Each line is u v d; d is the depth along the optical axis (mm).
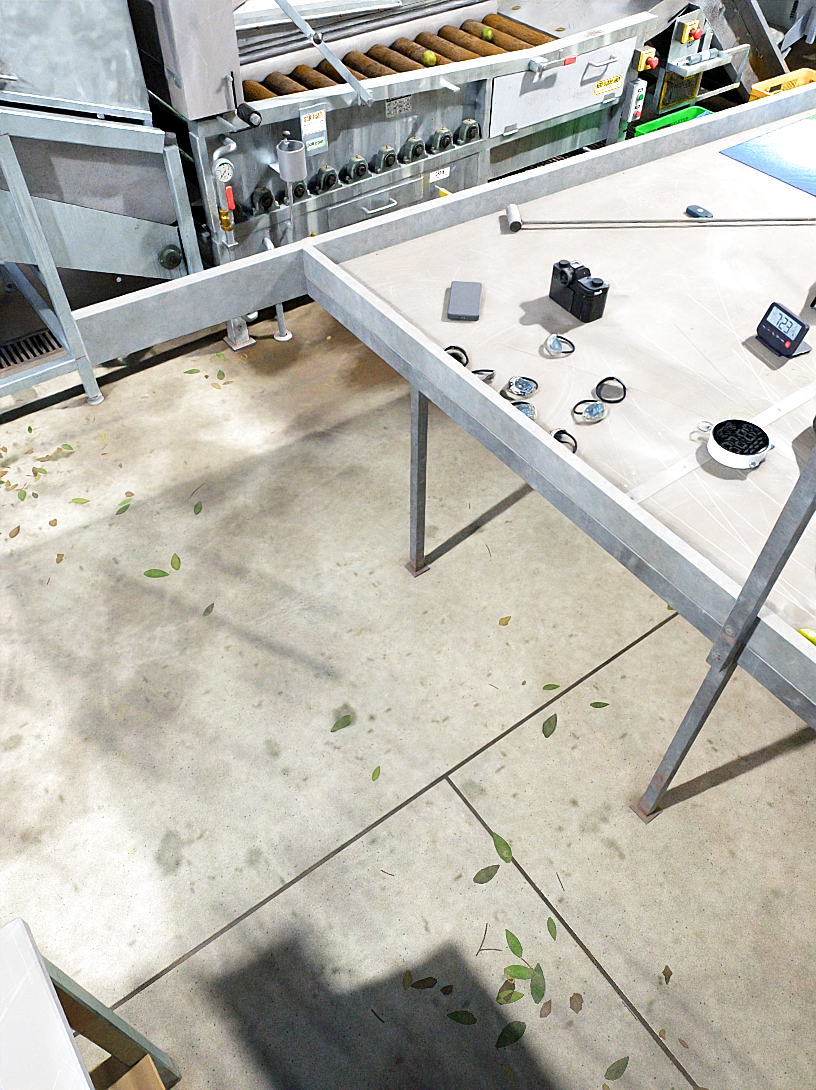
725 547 1434
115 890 1735
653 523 1375
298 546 2368
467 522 2433
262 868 1767
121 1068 1304
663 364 1777
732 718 2010
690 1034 1566
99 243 2487
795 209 2234
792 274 2017
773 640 1246
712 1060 1539
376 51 3422
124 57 2209
